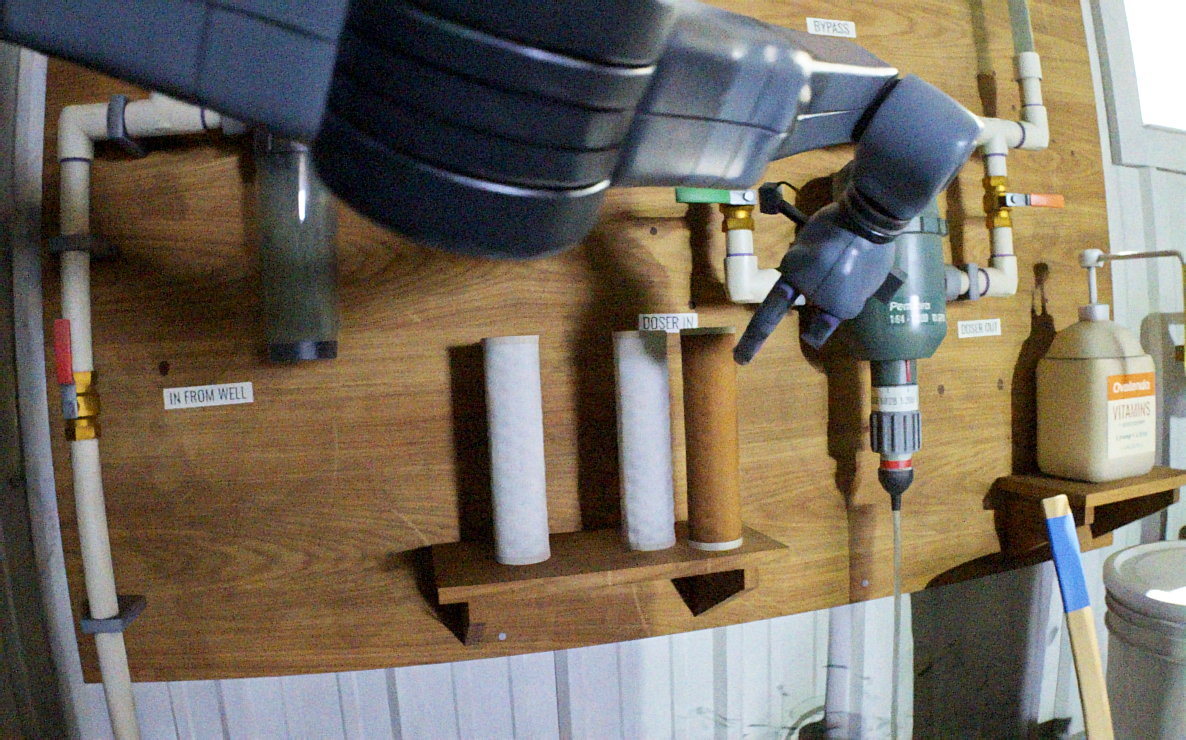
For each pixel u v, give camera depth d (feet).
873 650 3.705
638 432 2.895
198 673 2.927
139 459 2.868
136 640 2.867
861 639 3.700
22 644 2.858
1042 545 3.869
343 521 3.060
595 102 0.731
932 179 1.773
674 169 0.994
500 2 0.640
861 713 3.706
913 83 1.773
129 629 2.860
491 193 0.745
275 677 3.121
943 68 3.665
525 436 2.792
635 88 0.770
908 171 1.805
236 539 2.962
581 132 0.746
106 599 2.567
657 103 0.886
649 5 0.695
